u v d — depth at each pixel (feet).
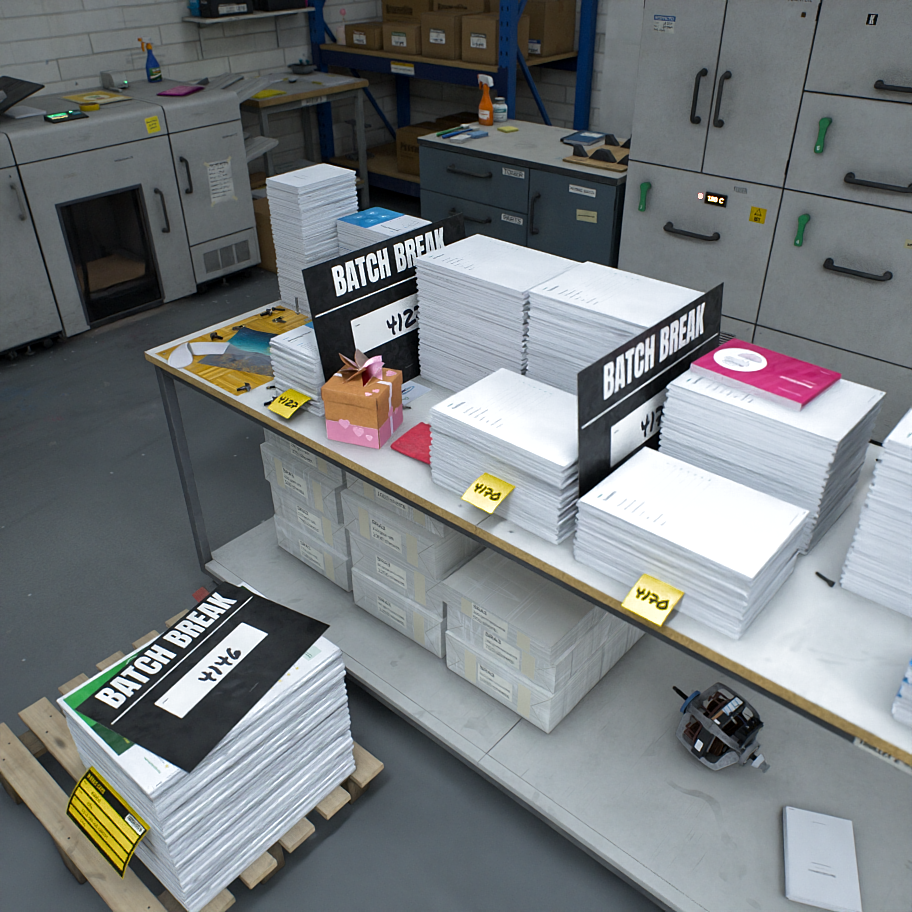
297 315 7.577
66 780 6.942
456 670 6.961
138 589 8.862
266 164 17.034
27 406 12.103
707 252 10.787
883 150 8.968
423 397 6.315
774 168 9.793
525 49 16.645
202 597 8.147
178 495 10.257
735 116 9.837
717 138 10.085
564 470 4.618
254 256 15.835
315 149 20.467
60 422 11.723
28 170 12.287
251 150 15.738
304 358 5.908
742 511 4.432
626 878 5.630
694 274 11.038
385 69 17.896
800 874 5.469
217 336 7.160
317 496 7.402
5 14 14.522
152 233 14.111
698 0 9.566
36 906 6.073
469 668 6.804
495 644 6.455
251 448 11.122
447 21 16.539
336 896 6.114
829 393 4.769
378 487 5.620
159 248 14.307
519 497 4.897
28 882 6.223
